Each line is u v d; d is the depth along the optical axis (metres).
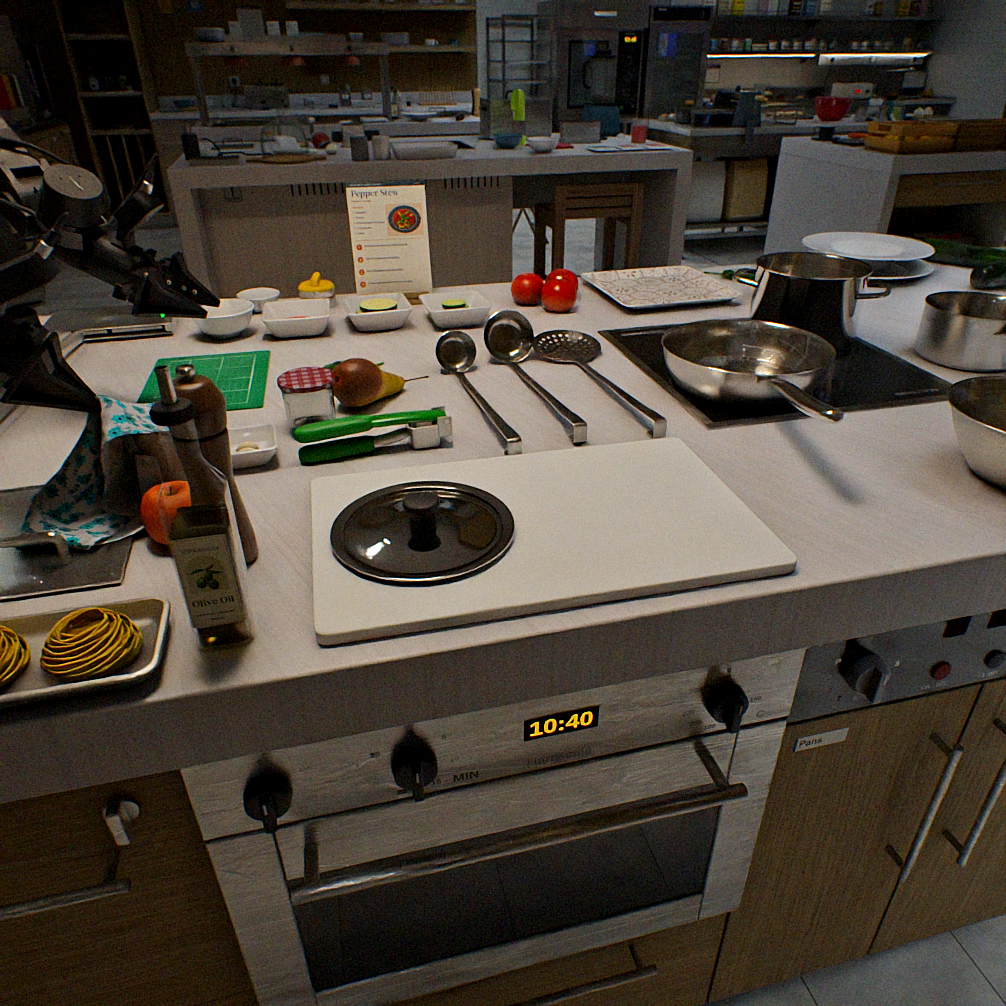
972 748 0.976
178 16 6.541
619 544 0.740
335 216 3.758
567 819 0.998
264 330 1.357
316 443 0.925
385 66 5.250
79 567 0.723
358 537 0.750
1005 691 0.928
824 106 5.694
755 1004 1.245
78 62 6.242
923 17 7.849
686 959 1.066
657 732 0.769
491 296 1.539
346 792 0.699
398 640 0.640
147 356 1.244
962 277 1.648
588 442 0.962
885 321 1.384
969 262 1.712
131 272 0.917
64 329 1.281
